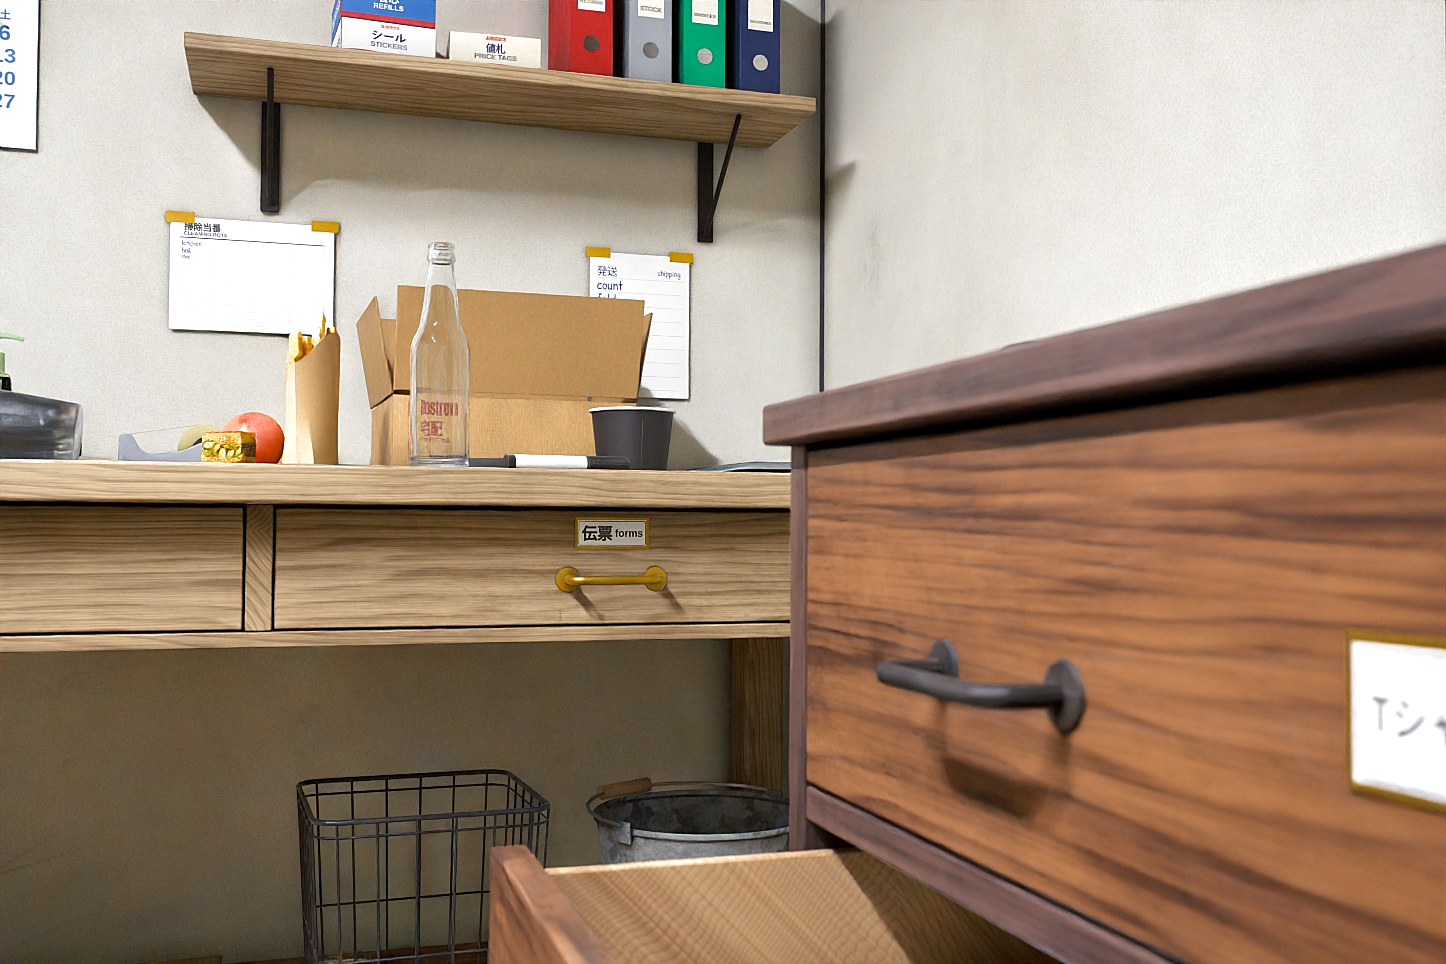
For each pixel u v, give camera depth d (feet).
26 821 5.856
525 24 6.593
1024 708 1.538
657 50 6.138
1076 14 4.811
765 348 6.917
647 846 5.021
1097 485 1.507
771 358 6.926
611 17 6.078
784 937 2.267
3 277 5.884
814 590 2.293
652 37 6.135
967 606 1.786
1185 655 1.358
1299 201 3.745
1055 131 4.931
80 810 5.920
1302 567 1.205
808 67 7.027
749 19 6.273
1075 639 1.544
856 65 6.650
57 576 4.068
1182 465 1.366
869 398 1.994
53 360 5.934
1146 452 1.423
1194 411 1.349
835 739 2.199
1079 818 1.532
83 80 5.999
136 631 4.136
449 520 4.416
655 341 6.723
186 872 6.041
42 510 4.061
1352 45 3.568
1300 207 3.741
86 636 4.088
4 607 4.023
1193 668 1.345
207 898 6.064
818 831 2.335
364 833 6.272
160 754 6.021
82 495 3.959
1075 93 4.810
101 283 5.999
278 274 6.202
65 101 5.975
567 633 4.522
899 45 6.189
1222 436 1.309
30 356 5.907
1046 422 1.611
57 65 5.969
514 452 5.555
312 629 4.344
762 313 6.917
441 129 6.459
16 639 4.031
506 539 4.470
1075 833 1.539
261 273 6.180
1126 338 1.392
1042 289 5.000
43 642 4.052
